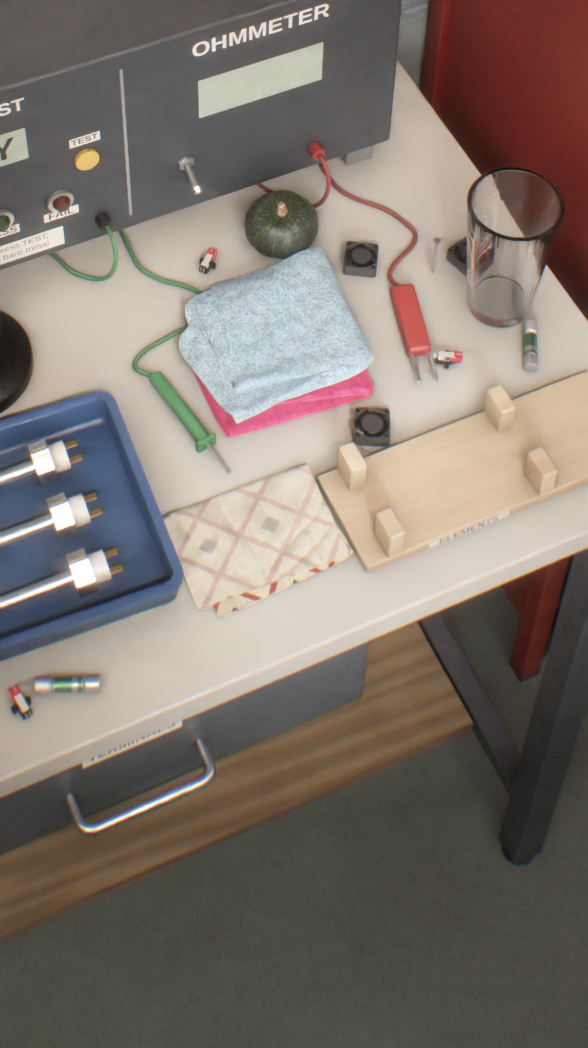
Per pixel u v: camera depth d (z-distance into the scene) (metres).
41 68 1.540
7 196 1.618
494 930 2.148
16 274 1.723
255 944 2.138
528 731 1.993
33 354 1.655
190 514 1.528
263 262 1.732
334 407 1.612
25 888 2.029
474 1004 2.089
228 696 1.440
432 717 2.173
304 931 2.148
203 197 1.740
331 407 1.608
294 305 1.663
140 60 1.571
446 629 2.267
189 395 1.622
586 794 2.266
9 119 1.551
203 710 1.438
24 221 1.652
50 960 2.125
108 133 1.618
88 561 1.455
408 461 1.557
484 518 1.517
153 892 2.181
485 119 1.965
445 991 2.099
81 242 1.708
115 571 1.465
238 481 1.557
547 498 1.541
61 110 1.571
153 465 1.569
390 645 2.241
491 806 2.256
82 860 2.052
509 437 1.574
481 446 1.568
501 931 2.148
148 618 1.464
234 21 1.588
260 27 1.607
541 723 1.945
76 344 1.663
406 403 1.615
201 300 1.677
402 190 1.799
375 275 1.718
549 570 2.160
